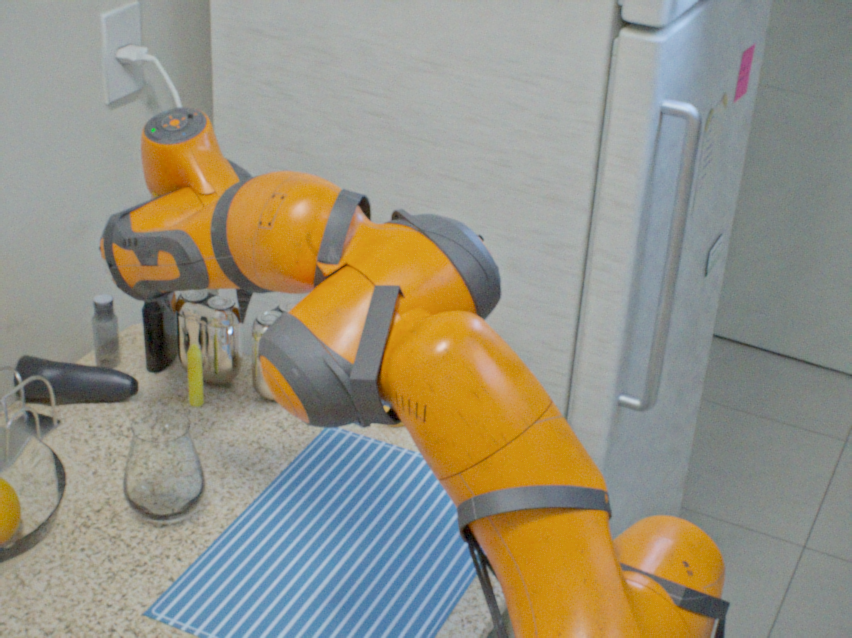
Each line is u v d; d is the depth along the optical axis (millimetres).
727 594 2545
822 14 2959
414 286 1045
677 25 1499
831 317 3258
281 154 1756
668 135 1580
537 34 1511
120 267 1344
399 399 993
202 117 1405
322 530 1459
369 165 1698
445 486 1003
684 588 1003
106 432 1607
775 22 3020
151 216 1355
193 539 1436
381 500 1512
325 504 1500
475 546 1042
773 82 3082
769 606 2519
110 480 1522
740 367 3316
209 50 1859
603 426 1705
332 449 1597
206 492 1511
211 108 1903
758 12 1875
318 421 1045
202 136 1387
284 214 1075
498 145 1597
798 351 3342
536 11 1499
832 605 2530
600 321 1637
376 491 1527
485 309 1083
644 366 1804
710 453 2971
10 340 1635
